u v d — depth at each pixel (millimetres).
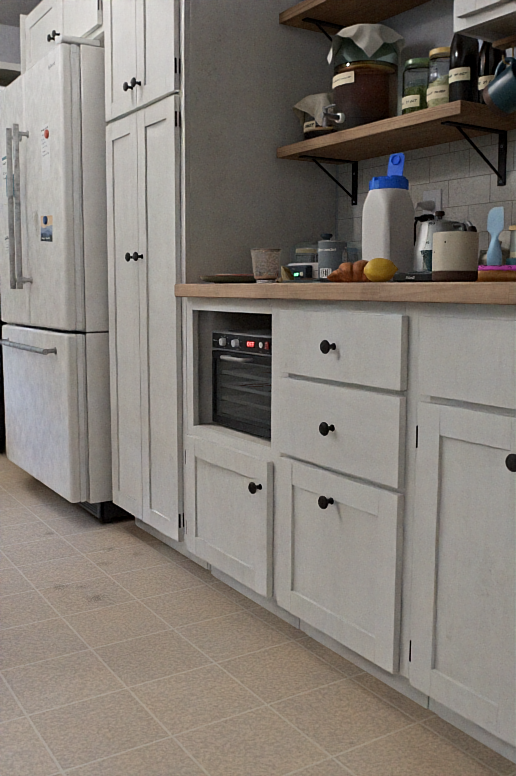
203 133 2337
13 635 2027
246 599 2276
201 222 2364
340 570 1759
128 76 2586
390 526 1595
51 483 3073
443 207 2205
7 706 1678
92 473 2923
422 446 1503
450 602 1475
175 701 1706
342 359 1694
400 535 1588
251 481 2061
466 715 1445
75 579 2426
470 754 1506
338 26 2412
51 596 2289
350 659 1891
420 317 1514
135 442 2701
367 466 1645
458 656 1465
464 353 1398
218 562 2227
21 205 3189
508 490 1342
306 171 2549
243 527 2111
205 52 2313
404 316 1533
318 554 1827
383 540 1616
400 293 1498
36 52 3390
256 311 2012
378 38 2136
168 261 2398
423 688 1540
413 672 1562
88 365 2872
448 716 1619
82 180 2792
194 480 2321
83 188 2794
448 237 1455
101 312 2878
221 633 2049
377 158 2423
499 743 1505
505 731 1367
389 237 1841
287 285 1815
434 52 1981
